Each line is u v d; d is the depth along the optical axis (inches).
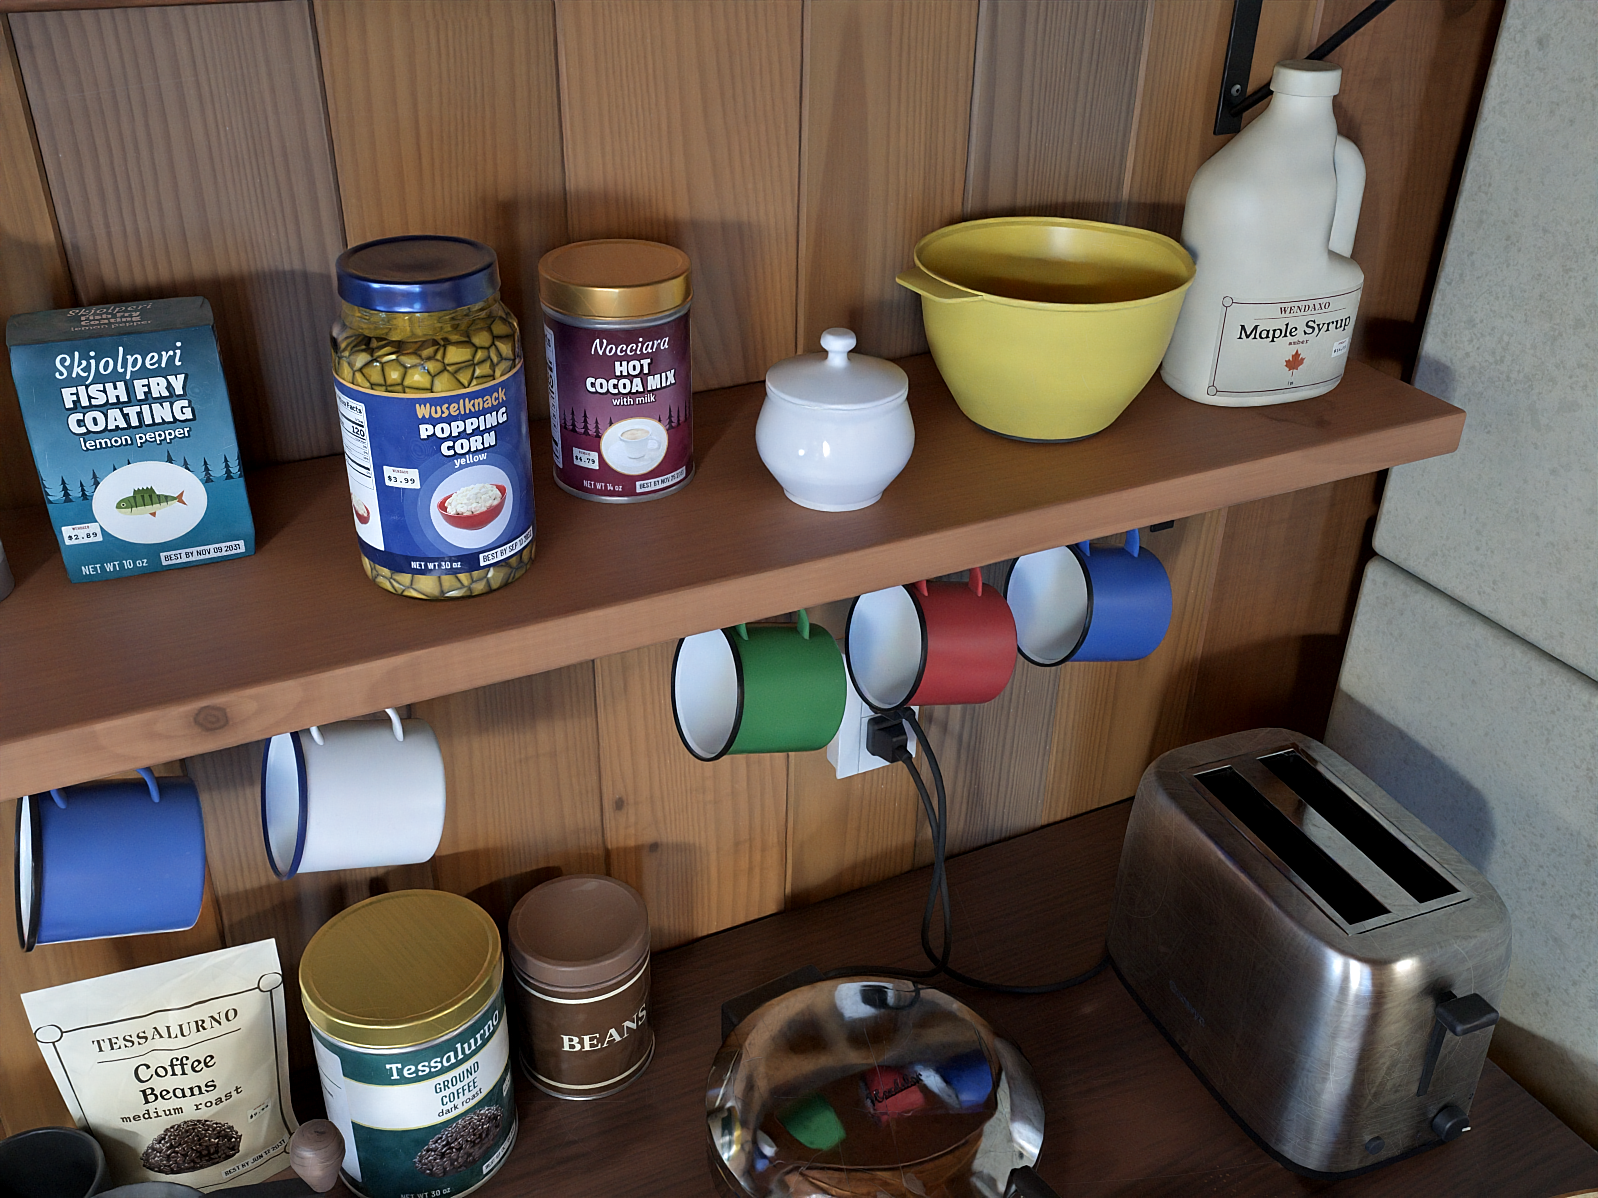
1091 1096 43.24
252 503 33.20
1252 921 39.88
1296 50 42.73
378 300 26.82
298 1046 43.39
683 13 34.45
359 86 32.08
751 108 36.24
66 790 30.67
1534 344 41.33
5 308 31.07
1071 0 38.76
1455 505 44.83
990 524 33.26
